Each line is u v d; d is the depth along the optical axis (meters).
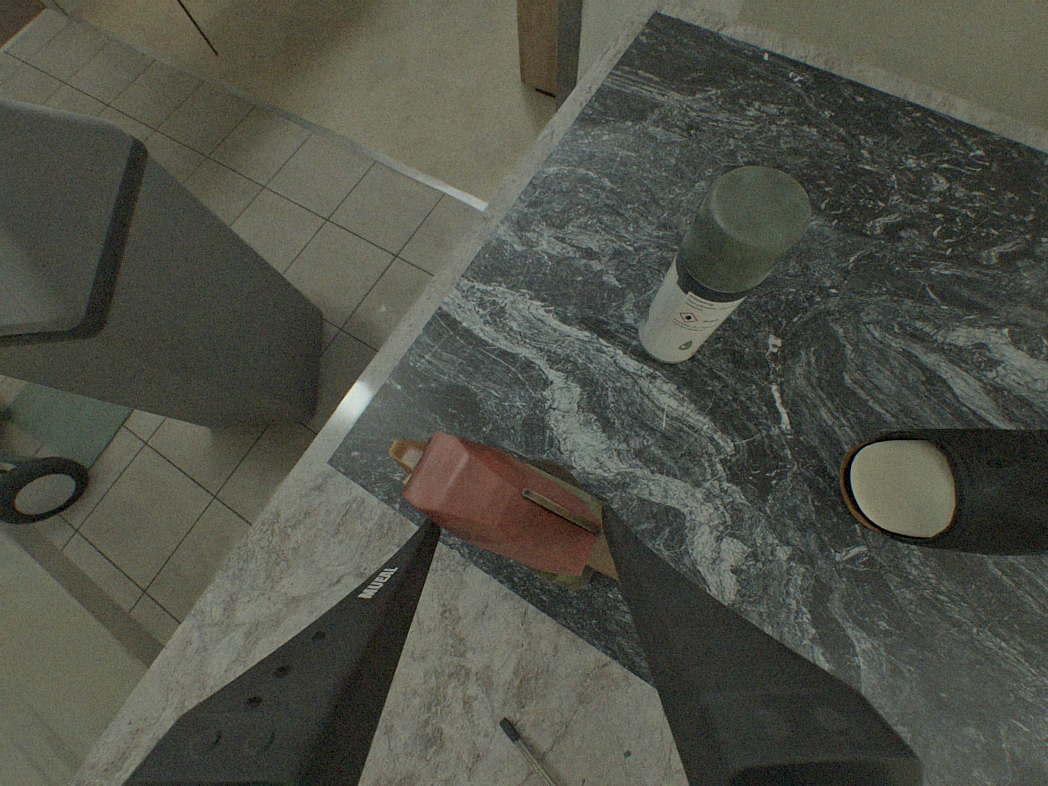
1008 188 0.388
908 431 0.307
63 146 0.549
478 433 0.356
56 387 0.782
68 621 0.942
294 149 1.447
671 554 0.321
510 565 0.326
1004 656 0.288
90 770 0.305
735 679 0.076
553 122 0.444
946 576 0.304
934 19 0.465
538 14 1.190
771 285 0.376
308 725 0.071
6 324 0.540
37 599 0.945
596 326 0.376
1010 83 0.474
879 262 0.375
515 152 1.379
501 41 1.525
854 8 0.494
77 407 1.222
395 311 1.247
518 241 0.405
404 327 0.389
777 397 0.348
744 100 0.435
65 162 0.551
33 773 0.650
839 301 0.368
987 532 0.262
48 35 1.727
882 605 0.302
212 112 1.525
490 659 0.310
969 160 0.399
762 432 0.341
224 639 0.325
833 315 0.365
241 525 1.103
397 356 0.381
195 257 0.770
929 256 0.374
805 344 0.359
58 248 0.538
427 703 0.305
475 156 1.386
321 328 1.226
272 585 0.334
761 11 0.546
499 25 1.549
